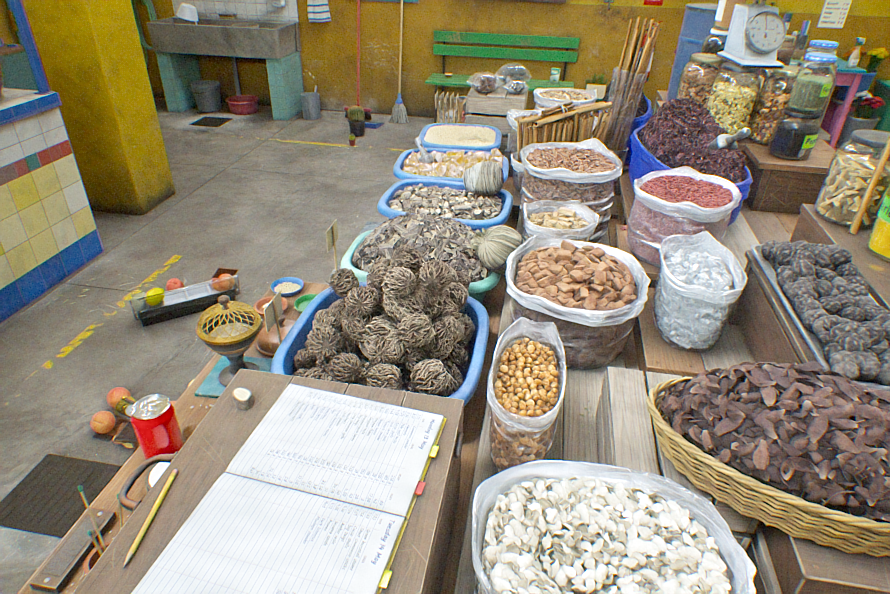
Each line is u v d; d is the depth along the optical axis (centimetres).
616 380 113.7
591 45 546.8
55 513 196.8
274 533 75.1
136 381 254.1
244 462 84.8
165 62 579.1
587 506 83.4
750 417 83.6
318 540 74.3
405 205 184.3
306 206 413.2
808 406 79.8
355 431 90.4
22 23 281.3
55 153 308.5
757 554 92.9
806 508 78.6
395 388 112.8
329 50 592.0
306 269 338.7
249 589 68.7
